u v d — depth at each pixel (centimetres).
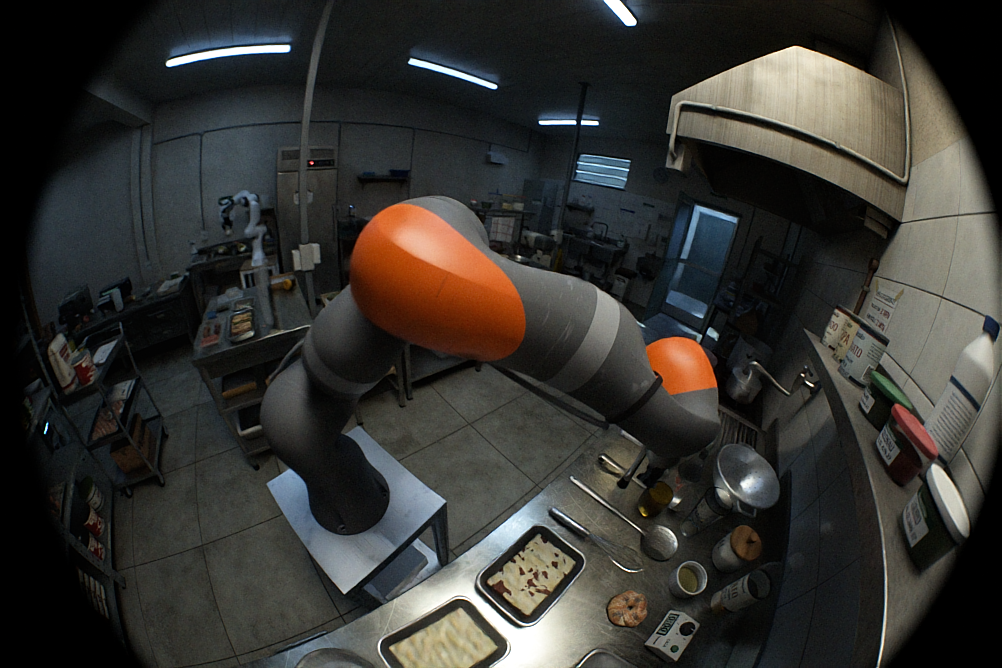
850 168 37.9
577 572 47.1
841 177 41.7
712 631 32.9
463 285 22.5
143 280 151.8
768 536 51.7
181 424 122.8
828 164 43.7
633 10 88.3
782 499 57.5
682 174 92.0
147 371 142.5
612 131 390.0
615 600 42.6
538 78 233.6
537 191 533.7
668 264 397.4
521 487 160.7
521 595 42.1
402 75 235.4
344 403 47.7
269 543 91.8
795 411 86.5
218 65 88.8
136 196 107.8
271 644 48.0
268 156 228.9
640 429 31.5
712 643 30.1
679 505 61.2
